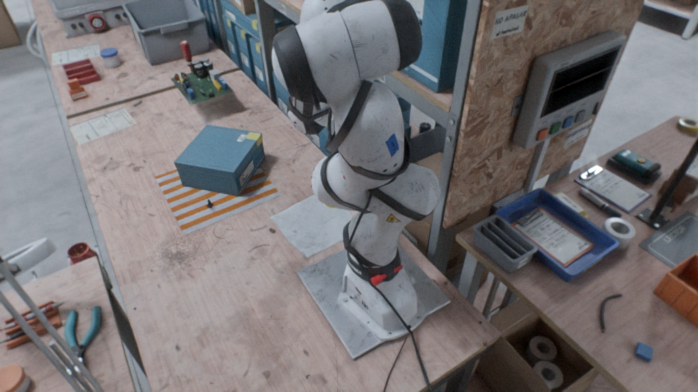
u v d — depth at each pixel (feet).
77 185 8.791
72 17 7.447
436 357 3.295
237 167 4.429
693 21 12.874
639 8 3.445
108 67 6.745
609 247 3.470
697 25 14.008
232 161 4.490
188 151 4.623
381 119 2.079
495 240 3.534
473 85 2.878
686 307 3.096
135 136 5.424
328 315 3.529
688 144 4.609
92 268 3.740
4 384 2.881
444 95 3.235
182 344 3.400
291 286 3.778
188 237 4.203
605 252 3.431
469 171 3.449
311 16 2.265
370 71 2.082
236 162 4.477
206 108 5.867
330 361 3.285
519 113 3.340
